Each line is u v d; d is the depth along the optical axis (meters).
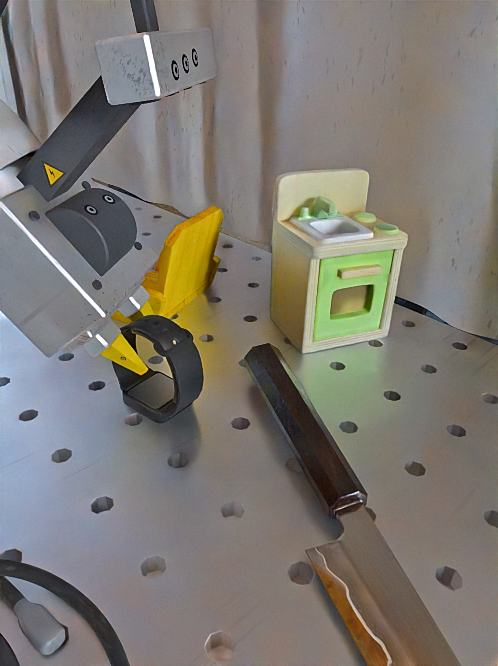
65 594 0.223
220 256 0.586
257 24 0.518
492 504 0.280
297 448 0.294
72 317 0.290
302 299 0.390
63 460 0.316
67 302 0.285
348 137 0.475
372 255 0.387
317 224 0.399
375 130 0.458
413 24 0.404
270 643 0.213
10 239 0.271
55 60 0.855
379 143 0.460
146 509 0.273
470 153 0.399
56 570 0.241
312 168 0.518
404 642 0.208
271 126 0.555
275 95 0.536
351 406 0.353
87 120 0.255
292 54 0.493
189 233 0.413
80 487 0.285
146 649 0.210
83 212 0.280
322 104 0.482
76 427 0.329
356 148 0.475
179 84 0.230
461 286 0.435
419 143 0.434
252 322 0.453
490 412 0.350
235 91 0.567
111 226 0.291
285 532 0.262
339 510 0.262
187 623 0.220
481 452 0.315
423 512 0.275
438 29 0.391
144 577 0.239
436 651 0.204
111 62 0.207
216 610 0.225
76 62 0.801
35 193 0.283
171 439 0.321
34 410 0.343
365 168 0.477
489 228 0.401
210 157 0.651
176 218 0.704
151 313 0.357
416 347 0.422
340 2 0.433
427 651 0.204
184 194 0.700
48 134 0.985
